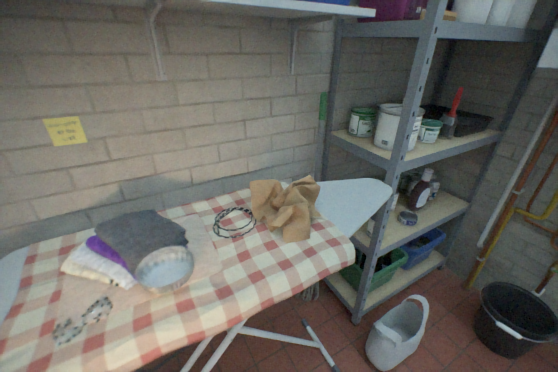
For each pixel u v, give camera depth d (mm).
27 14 580
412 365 1191
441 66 1403
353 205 778
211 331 448
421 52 724
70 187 769
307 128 1131
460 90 1058
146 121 796
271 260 575
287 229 637
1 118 631
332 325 1349
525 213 1244
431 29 688
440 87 1455
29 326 432
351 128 1138
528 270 1320
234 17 796
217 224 666
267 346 1248
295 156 1166
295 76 991
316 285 1437
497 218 1388
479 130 1227
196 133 891
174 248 541
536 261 1282
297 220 654
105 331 428
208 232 652
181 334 430
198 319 448
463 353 1243
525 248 1310
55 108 674
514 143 1249
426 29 698
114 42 677
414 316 1261
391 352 1084
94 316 447
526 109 1182
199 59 797
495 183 1358
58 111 680
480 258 1446
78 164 754
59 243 602
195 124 876
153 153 847
